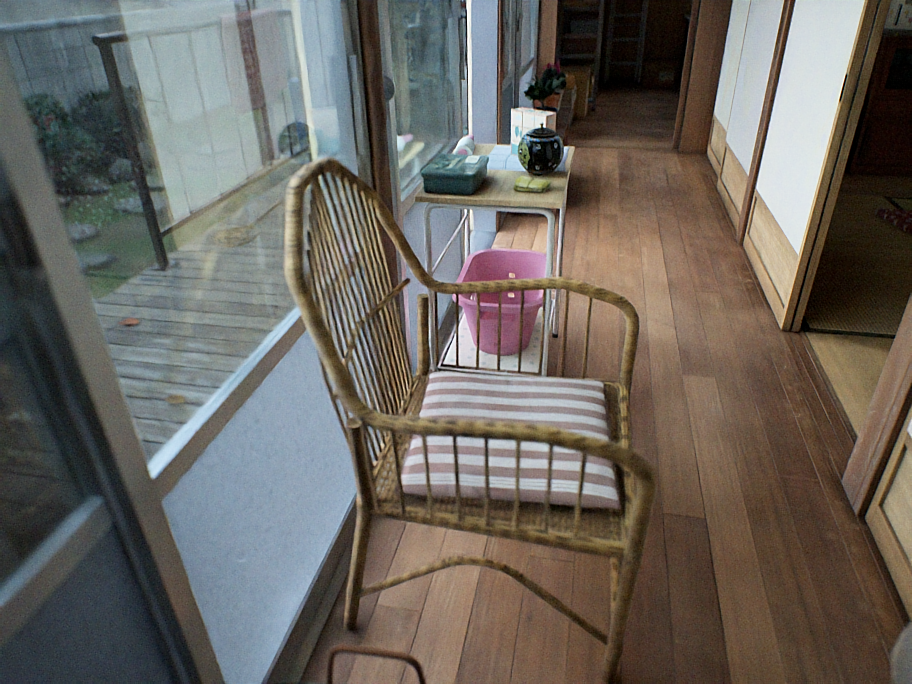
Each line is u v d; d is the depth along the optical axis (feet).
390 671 4.163
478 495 3.749
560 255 7.315
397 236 4.475
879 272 9.285
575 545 3.531
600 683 4.058
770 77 9.194
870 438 5.095
